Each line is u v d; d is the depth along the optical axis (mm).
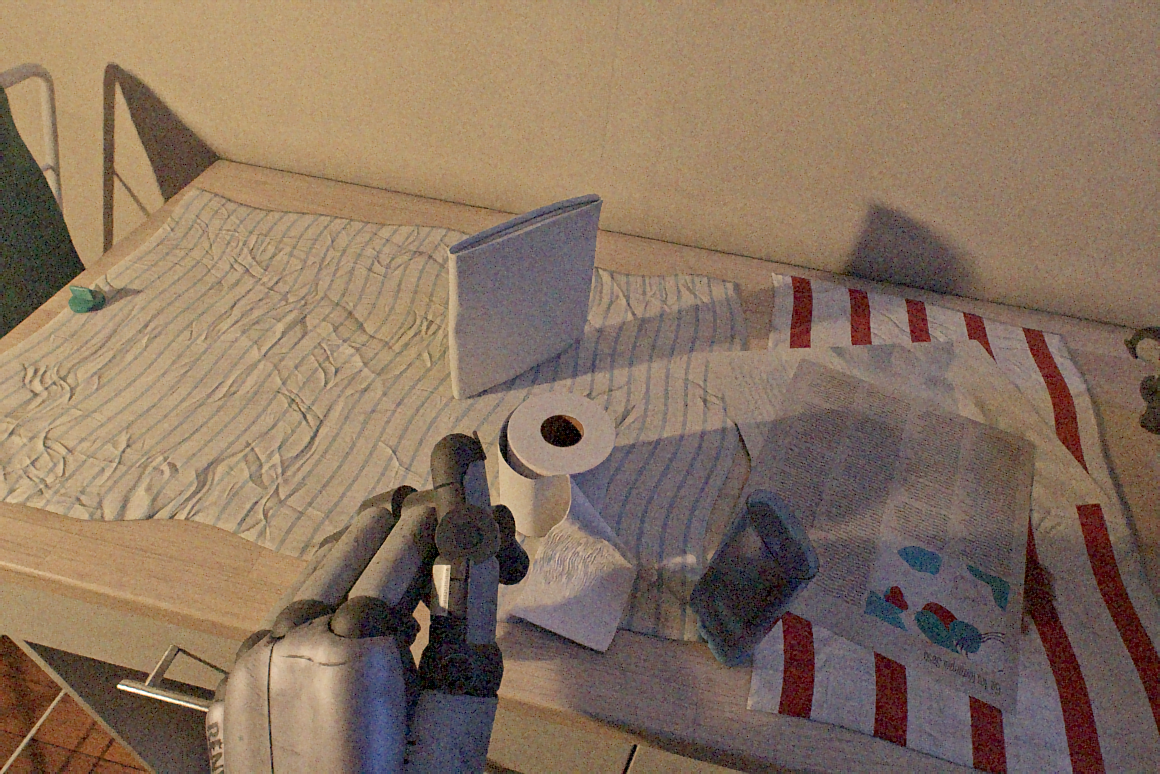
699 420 643
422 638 485
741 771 467
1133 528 594
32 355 639
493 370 633
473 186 853
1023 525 586
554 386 660
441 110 796
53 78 878
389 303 726
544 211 583
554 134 786
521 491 502
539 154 806
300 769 302
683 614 509
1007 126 682
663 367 689
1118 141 670
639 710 462
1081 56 630
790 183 766
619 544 522
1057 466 635
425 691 319
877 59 667
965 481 614
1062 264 762
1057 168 698
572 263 619
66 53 850
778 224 802
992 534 578
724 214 808
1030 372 723
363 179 880
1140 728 476
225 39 794
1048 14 615
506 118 785
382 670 306
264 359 658
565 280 624
